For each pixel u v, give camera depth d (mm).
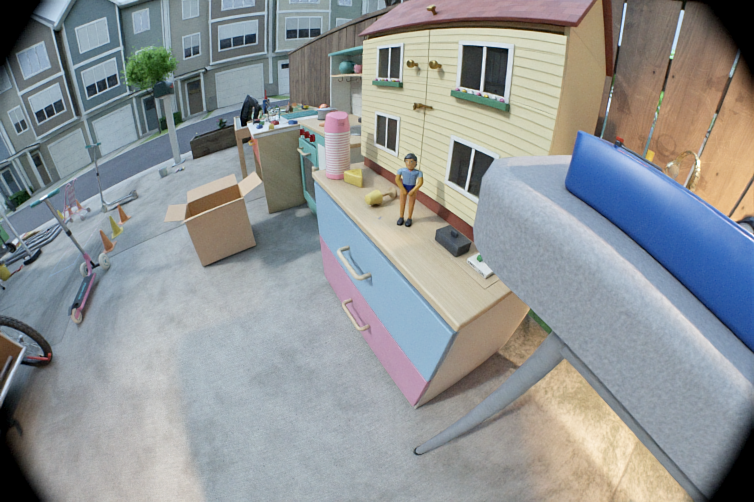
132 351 648
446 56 351
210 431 515
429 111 455
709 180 194
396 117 549
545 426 543
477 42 280
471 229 487
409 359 545
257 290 1003
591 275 60
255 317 896
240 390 656
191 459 418
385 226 526
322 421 616
